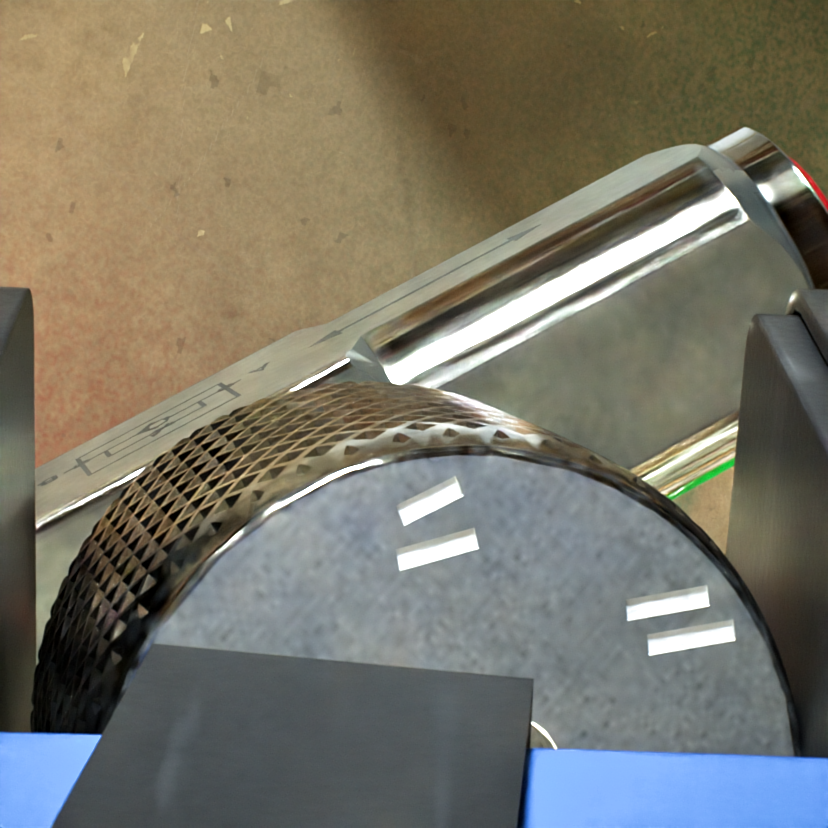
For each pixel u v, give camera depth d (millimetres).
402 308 165
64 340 292
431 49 309
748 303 164
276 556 102
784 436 114
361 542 102
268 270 302
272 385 161
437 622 103
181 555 102
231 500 104
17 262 289
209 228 298
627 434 163
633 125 321
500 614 104
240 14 298
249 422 116
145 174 295
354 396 116
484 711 50
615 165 320
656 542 105
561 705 105
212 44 297
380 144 307
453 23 310
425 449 103
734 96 327
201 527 103
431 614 103
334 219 305
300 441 107
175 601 101
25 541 124
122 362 295
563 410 162
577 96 317
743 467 125
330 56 303
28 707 128
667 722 106
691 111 324
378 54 306
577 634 105
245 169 300
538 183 316
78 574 116
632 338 162
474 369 160
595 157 319
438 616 103
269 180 301
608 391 162
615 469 106
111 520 117
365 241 307
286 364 166
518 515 104
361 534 102
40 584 155
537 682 105
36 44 288
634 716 106
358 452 103
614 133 320
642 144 321
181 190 296
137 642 101
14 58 287
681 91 323
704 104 325
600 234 164
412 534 103
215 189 298
